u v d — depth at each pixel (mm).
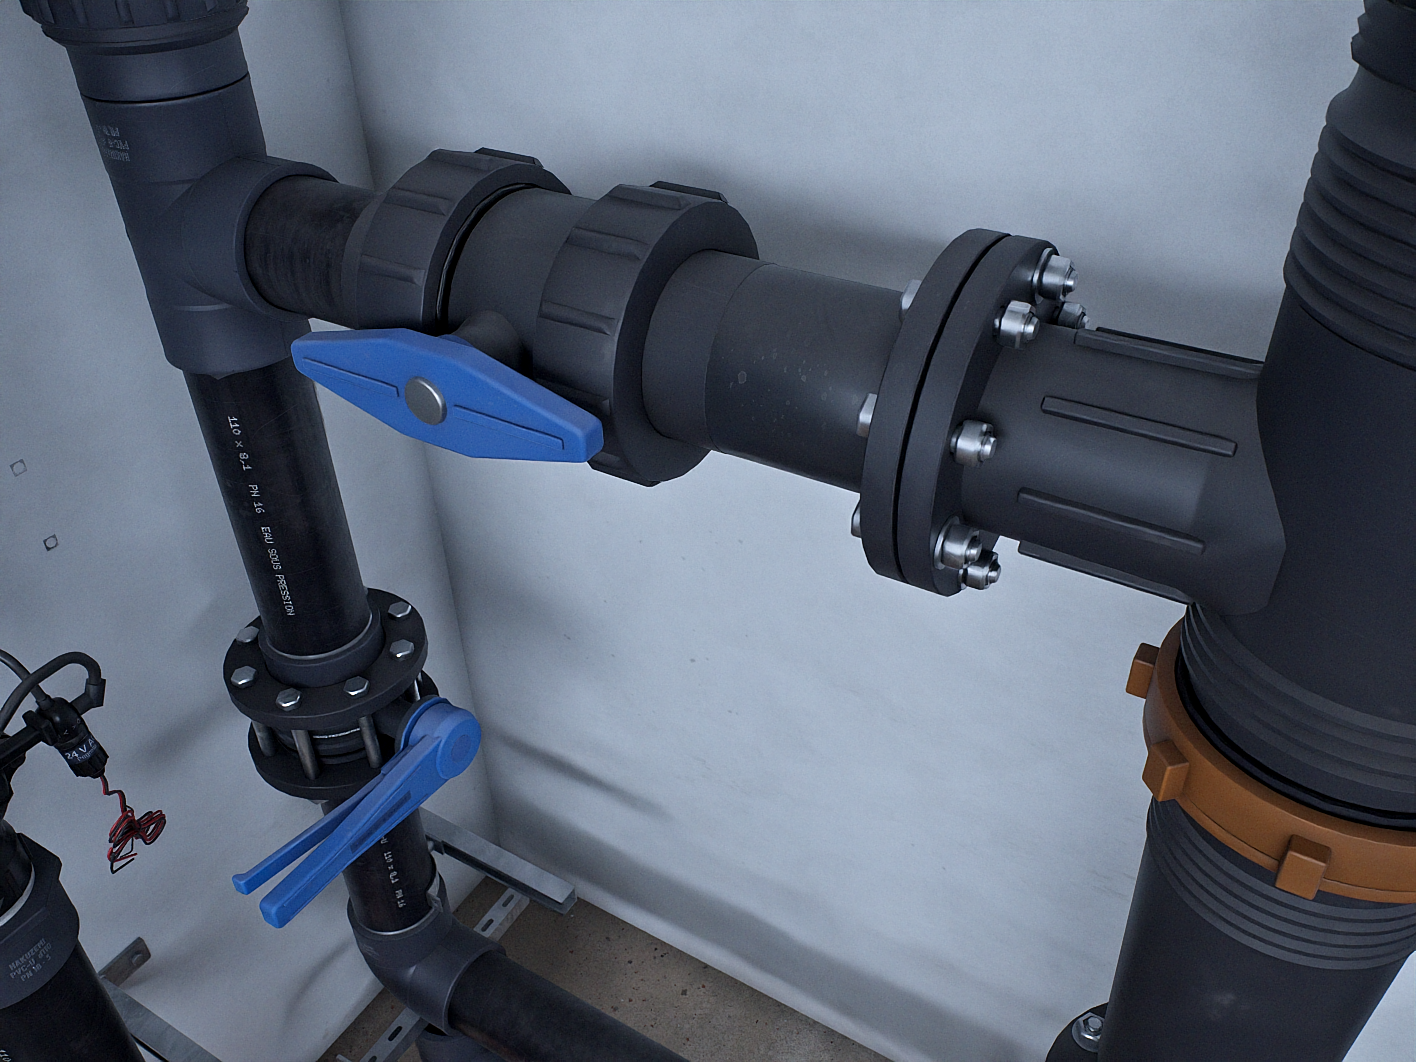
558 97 1234
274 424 1099
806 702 1522
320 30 1315
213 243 937
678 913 1964
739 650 1538
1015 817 1430
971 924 1578
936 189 1067
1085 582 1202
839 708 1494
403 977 1574
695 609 1542
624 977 1983
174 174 943
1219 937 731
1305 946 696
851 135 1083
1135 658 744
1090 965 1497
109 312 1196
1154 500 619
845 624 1412
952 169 1050
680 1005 1939
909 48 1014
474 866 1592
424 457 1675
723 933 1922
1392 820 614
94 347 1193
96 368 1202
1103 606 1205
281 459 1120
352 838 1164
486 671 1888
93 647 1296
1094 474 632
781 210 1163
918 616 1344
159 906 1491
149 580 1334
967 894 1551
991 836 1469
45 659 1249
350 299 879
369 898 1497
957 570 728
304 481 1147
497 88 1270
